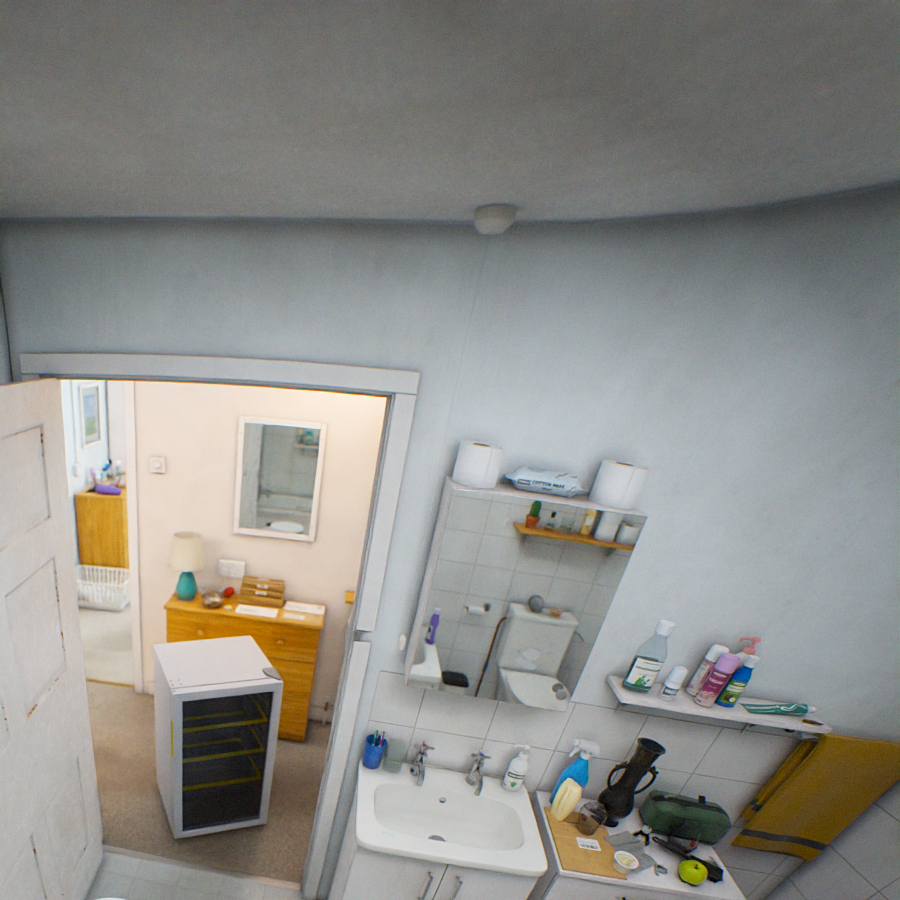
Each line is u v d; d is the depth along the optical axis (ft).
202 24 1.796
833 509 4.466
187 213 4.102
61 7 1.780
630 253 3.866
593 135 2.519
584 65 2.013
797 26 1.972
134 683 13.015
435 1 1.687
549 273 4.008
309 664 10.689
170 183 3.350
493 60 1.955
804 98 2.410
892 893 5.546
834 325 3.900
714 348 4.056
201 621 10.656
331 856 8.089
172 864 9.121
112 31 1.862
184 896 8.636
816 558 4.679
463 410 4.665
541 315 4.157
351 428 9.078
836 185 3.451
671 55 2.010
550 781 6.602
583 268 3.954
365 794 6.399
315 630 10.272
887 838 5.653
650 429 4.416
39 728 6.159
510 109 2.271
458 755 6.685
